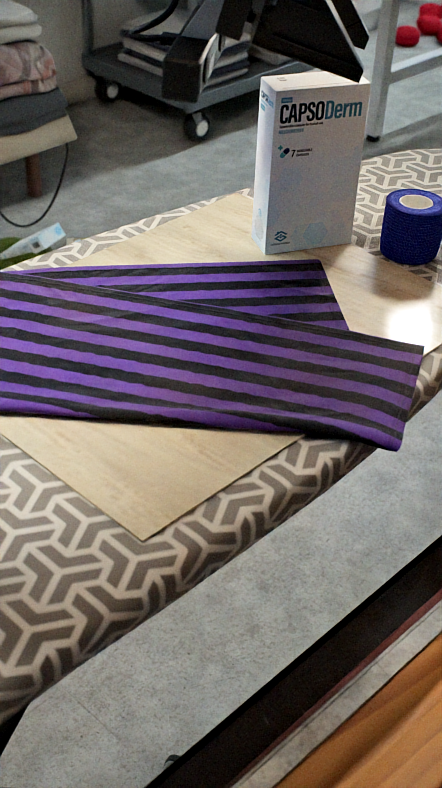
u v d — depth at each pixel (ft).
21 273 2.928
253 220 3.101
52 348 2.623
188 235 3.143
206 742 2.345
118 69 10.707
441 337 2.739
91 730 5.008
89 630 1.929
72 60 11.151
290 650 5.439
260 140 2.935
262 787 2.008
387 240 3.051
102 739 4.970
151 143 10.605
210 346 2.654
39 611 1.950
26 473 2.261
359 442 2.412
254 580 5.827
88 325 2.713
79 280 2.901
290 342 2.682
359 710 2.166
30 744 4.934
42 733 4.985
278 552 6.008
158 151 10.453
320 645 2.584
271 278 2.946
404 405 2.513
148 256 3.031
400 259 3.049
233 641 5.474
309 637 5.513
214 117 11.216
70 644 1.903
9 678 1.829
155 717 5.079
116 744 4.950
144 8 11.554
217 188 9.820
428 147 10.766
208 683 5.252
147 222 3.214
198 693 5.201
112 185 9.794
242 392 2.501
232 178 10.007
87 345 2.639
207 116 10.561
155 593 2.027
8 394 2.440
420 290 2.929
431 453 6.777
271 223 3.004
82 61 11.071
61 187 9.723
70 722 5.040
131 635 5.482
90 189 9.710
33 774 4.808
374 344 2.693
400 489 6.483
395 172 3.573
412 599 2.599
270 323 2.751
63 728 5.011
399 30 13.266
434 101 11.818
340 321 2.777
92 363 2.576
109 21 11.279
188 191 9.748
